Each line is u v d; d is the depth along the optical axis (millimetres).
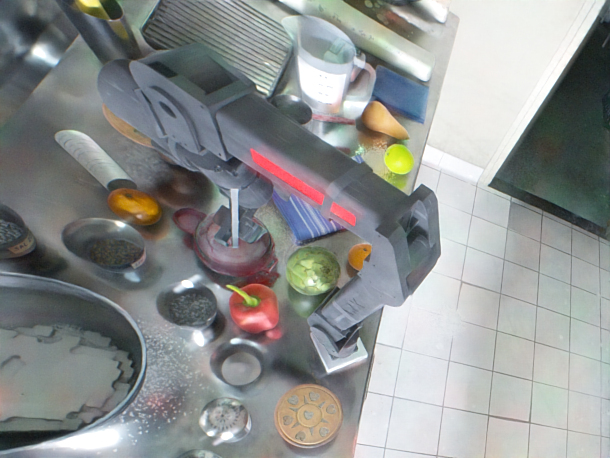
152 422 564
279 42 824
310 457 669
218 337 640
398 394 1655
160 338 597
